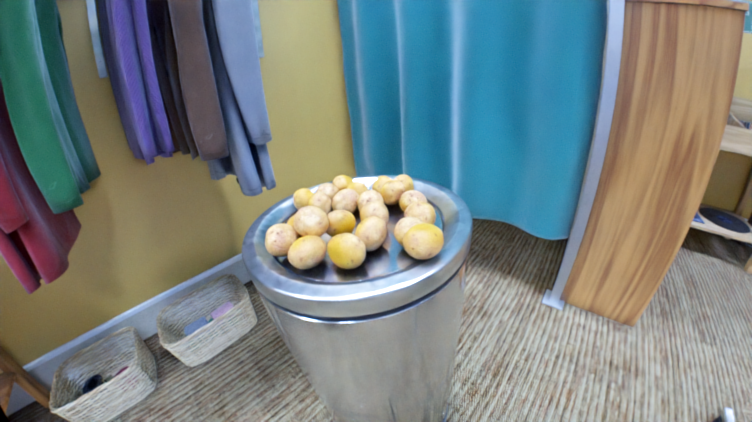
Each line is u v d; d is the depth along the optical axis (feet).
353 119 4.112
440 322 0.848
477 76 2.371
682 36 1.222
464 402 1.866
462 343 2.438
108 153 1.802
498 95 2.435
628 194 1.937
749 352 1.411
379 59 3.242
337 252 0.764
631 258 2.072
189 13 1.033
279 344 2.468
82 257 1.704
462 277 0.900
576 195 2.328
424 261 0.760
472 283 3.255
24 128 0.565
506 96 2.422
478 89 2.428
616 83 1.652
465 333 2.550
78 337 1.636
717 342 1.687
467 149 2.761
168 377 1.909
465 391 1.959
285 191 3.671
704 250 3.074
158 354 2.134
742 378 1.239
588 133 2.035
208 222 2.847
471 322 2.678
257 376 2.092
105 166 1.801
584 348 2.145
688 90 1.337
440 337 0.895
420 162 3.364
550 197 2.407
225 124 1.544
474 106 2.520
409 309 0.712
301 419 1.748
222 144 1.433
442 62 2.772
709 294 2.282
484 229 4.463
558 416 1.609
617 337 2.162
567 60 1.837
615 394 1.640
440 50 2.715
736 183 2.954
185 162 2.483
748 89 2.372
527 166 2.555
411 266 0.766
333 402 1.006
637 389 1.612
